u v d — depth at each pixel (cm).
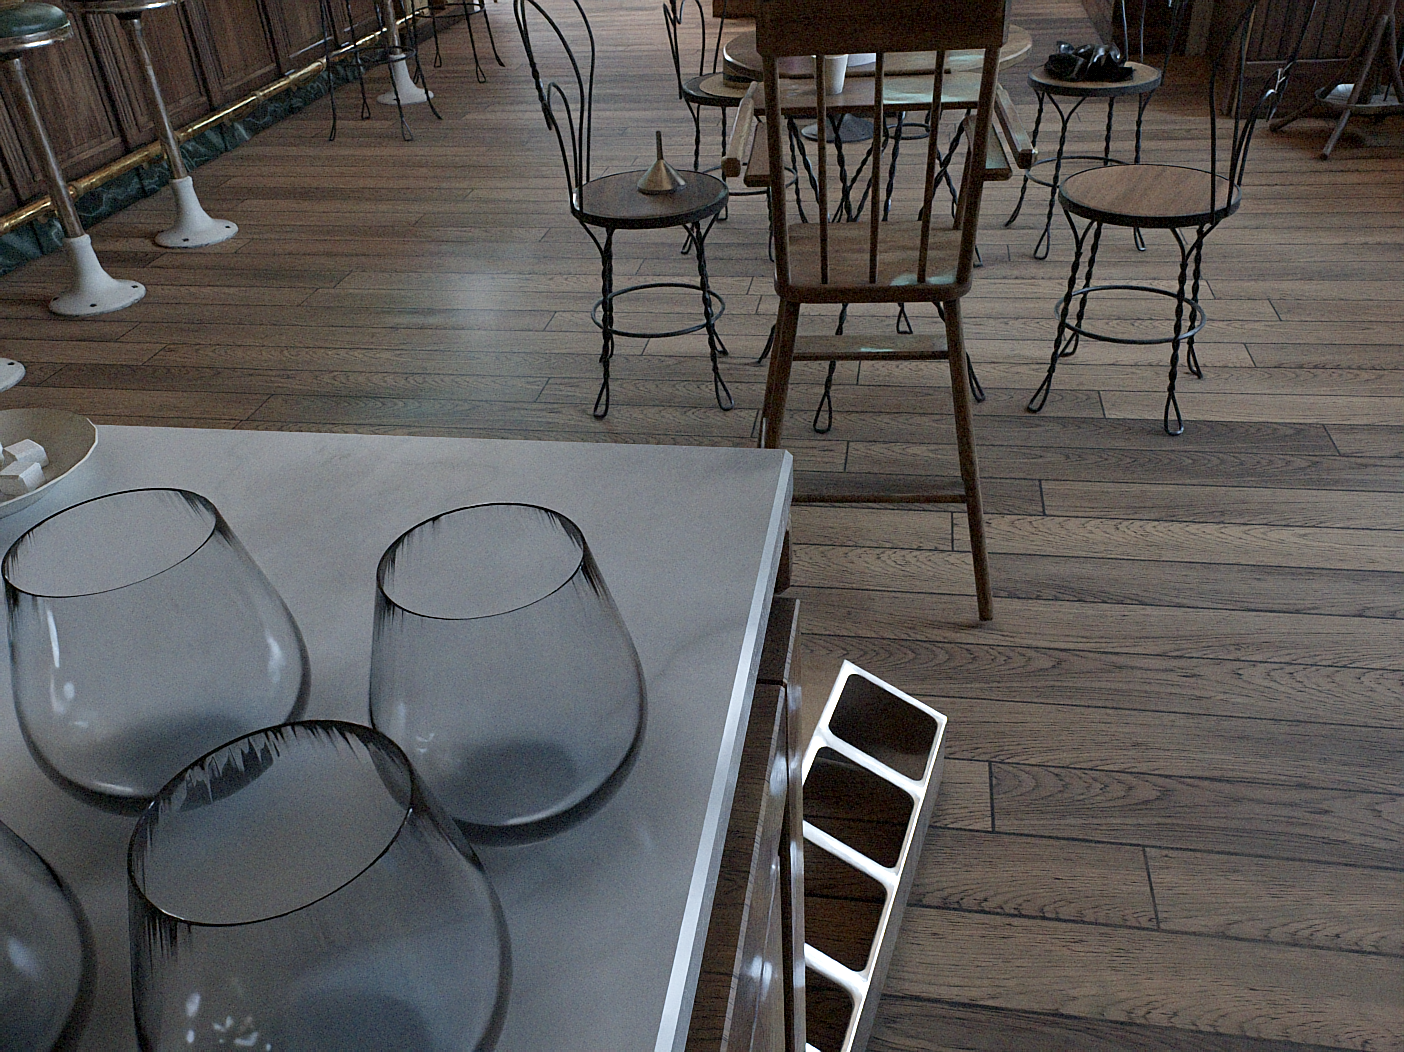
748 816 52.7
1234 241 338.9
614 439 258.9
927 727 164.2
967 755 172.4
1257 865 153.5
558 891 39.7
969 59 218.7
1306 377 266.5
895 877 139.1
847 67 218.7
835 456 247.7
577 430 263.3
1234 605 198.8
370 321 322.2
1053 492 231.4
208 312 333.1
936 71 158.4
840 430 257.1
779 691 59.6
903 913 147.8
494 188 419.6
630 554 56.4
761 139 185.0
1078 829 159.7
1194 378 269.0
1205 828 158.9
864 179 406.7
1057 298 311.6
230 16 478.3
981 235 354.5
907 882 147.0
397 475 64.0
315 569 56.7
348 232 386.3
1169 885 151.4
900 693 162.0
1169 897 149.9
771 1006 62.7
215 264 366.2
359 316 325.6
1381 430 245.0
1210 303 303.5
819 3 154.0
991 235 354.0
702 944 40.2
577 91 537.9
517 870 40.5
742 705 47.9
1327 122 432.0
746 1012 49.4
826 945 146.2
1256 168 392.8
